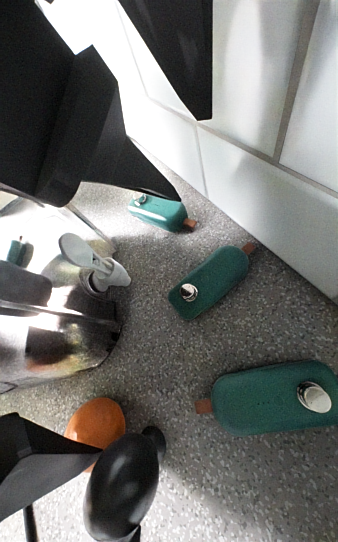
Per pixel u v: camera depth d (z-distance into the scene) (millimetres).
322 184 105
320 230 127
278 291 188
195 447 164
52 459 99
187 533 146
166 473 164
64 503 183
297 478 137
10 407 246
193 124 176
